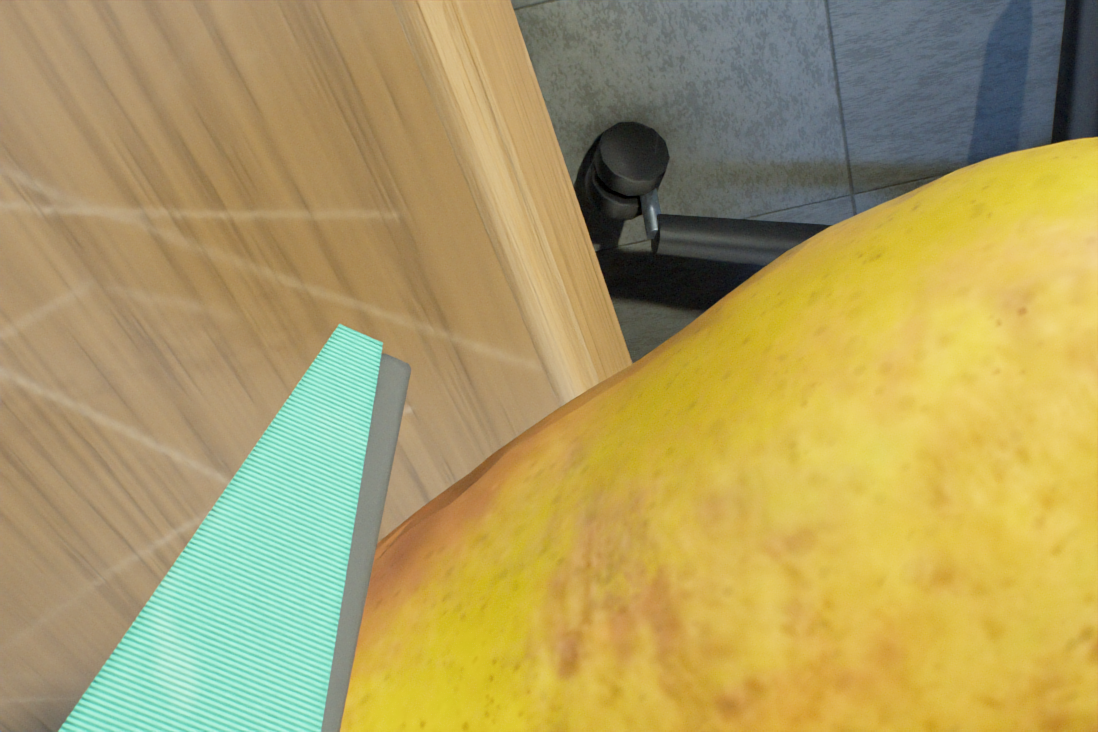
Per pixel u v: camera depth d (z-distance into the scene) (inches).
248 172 7.38
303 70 6.96
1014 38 62.43
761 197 67.49
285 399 8.70
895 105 64.38
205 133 7.17
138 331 8.12
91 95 6.92
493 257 8.04
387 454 4.77
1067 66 57.45
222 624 4.07
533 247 8.24
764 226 62.79
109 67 6.81
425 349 8.52
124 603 10.05
